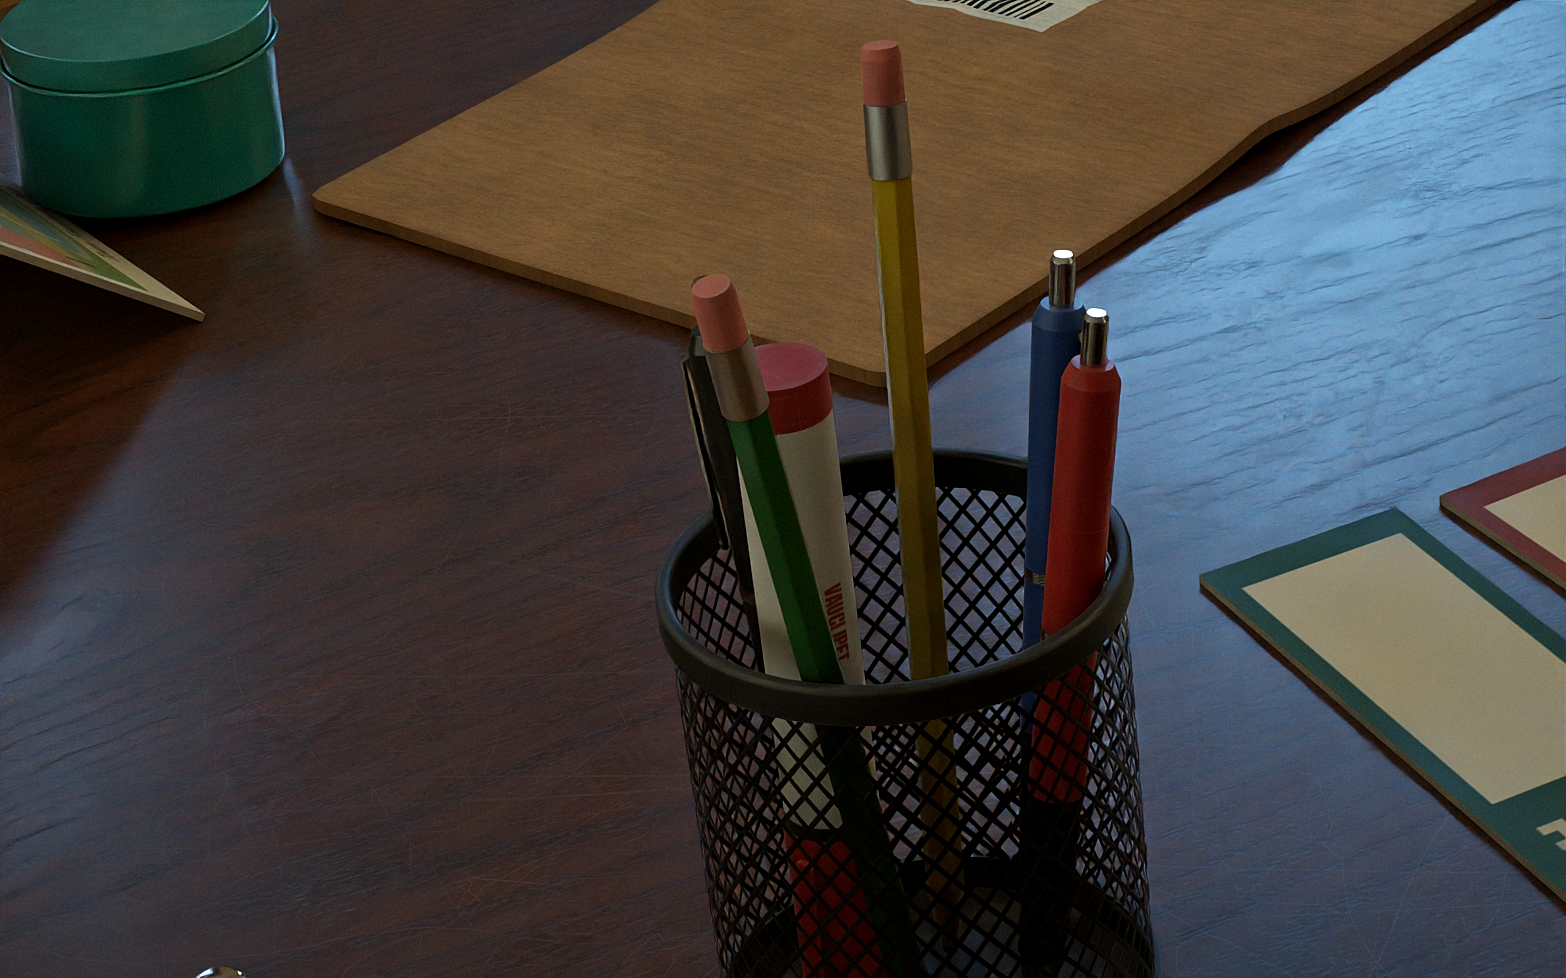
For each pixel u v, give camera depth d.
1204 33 1.090
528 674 0.842
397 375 0.973
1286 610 0.826
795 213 1.018
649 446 0.926
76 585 0.899
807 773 0.649
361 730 0.830
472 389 0.962
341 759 0.821
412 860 0.785
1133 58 1.077
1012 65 1.076
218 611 0.881
